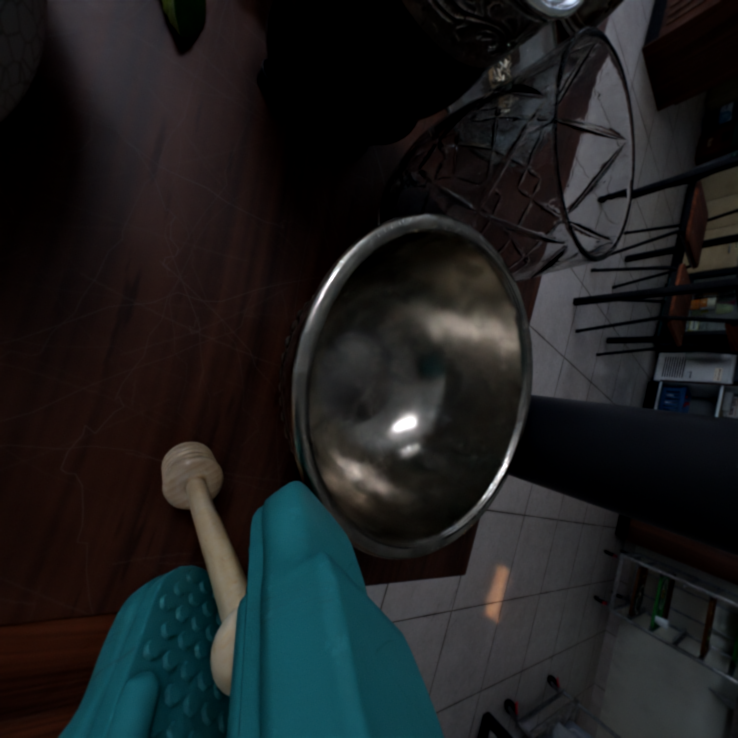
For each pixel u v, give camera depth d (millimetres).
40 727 136
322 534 59
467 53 96
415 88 107
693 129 3226
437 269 132
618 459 127
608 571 3012
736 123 3158
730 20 1987
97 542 121
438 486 145
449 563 255
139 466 126
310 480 81
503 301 133
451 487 143
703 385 2836
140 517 128
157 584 60
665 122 2697
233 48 131
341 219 168
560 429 147
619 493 128
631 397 2897
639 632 2976
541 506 2022
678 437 116
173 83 120
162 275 124
